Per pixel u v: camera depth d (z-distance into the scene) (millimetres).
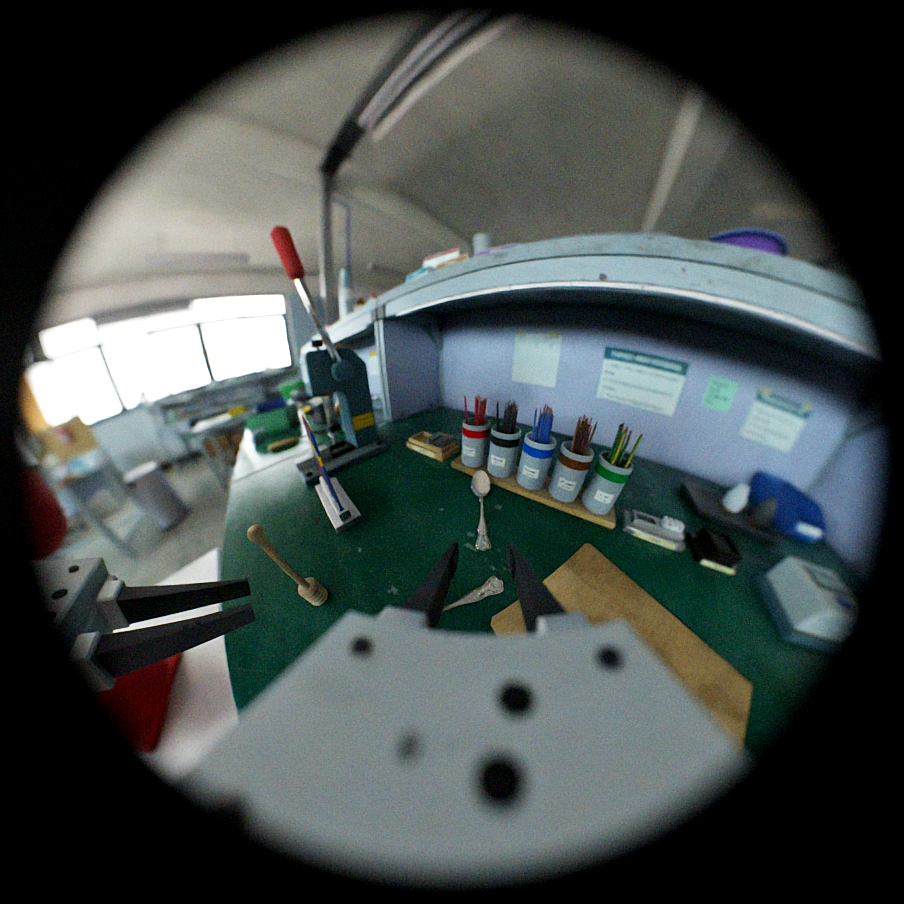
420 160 726
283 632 93
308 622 107
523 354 493
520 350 494
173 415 1169
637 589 122
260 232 1011
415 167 799
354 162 629
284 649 81
